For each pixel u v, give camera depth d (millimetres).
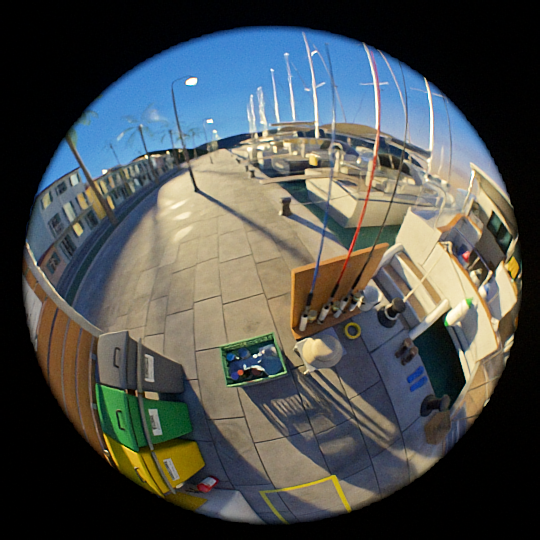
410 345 992
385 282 2256
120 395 353
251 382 789
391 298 2163
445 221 1593
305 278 807
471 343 648
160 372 808
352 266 868
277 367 940
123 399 344
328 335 1068
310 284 867
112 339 578
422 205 3214
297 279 792
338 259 782
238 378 889
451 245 1829
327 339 929
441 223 1521
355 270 916
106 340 566
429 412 442
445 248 1217
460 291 1010
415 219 1661
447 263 1229
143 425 335
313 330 1298
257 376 919
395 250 2132
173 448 397
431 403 474
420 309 1652
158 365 825
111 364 464
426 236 1541
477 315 631
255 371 858
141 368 632
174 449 393
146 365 694
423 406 534
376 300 1289
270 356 961
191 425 760
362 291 1175
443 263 1309
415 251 1855
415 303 1738
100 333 632
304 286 863
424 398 596
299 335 1284
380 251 850
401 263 2029
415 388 714
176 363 1083
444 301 1306
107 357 488
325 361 896
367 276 1048
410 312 1740
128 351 584
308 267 764
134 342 673
